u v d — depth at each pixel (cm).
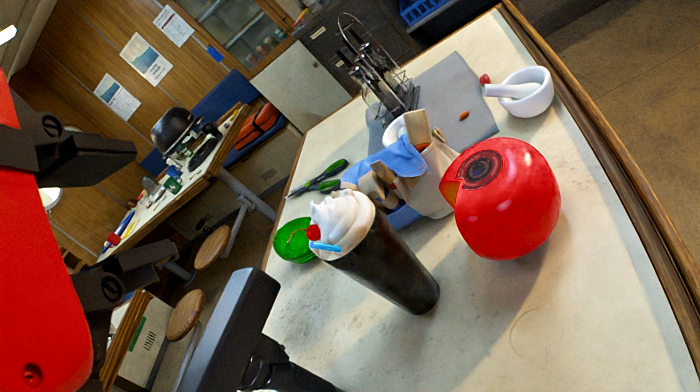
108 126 360.1
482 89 79.8
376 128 101.3
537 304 43.0
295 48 256.1
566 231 46.2
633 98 139.9
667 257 34.7
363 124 108.8
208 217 369.3
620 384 30.9
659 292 33.3
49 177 13.2
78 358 8.1
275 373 45.7
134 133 362.8
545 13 196.8
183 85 322.8
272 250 97.4
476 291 50.4
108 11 280.6
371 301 62.8
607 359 33.3
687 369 27.1
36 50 307.5
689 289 31.0
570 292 40.9
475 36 97.6
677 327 30.0
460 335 47.7
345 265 46.1
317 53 232.5
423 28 269.6
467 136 73.0
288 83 274.3
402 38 220.1
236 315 43.4
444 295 53.7
